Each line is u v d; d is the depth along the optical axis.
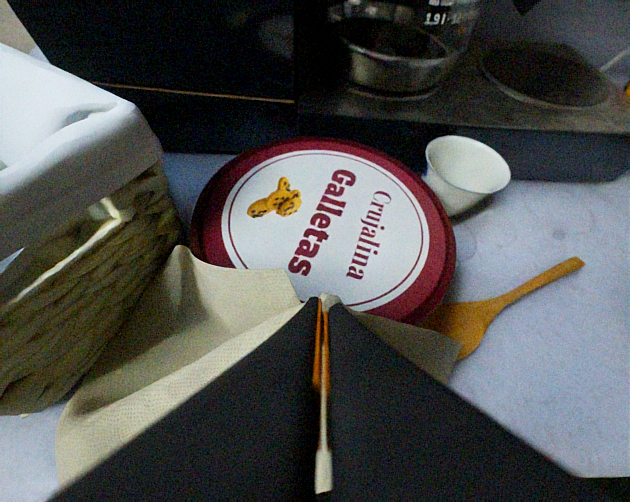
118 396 0.185
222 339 0.206
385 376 0.057
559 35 0.527
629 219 0.344
